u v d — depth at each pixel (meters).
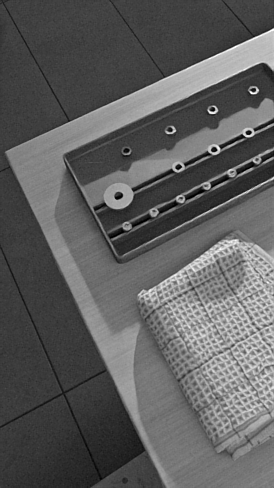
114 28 1.886
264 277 0.526
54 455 1.251
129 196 0.578
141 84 1.761
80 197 0.596
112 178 0.601
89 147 0.615
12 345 1.381
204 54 1.806
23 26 1.917
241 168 0.588
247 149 0.609
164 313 0.504
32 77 1.802
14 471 1.239
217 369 0.481
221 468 0.461
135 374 0.503
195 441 0.473
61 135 0.637
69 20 1.917
